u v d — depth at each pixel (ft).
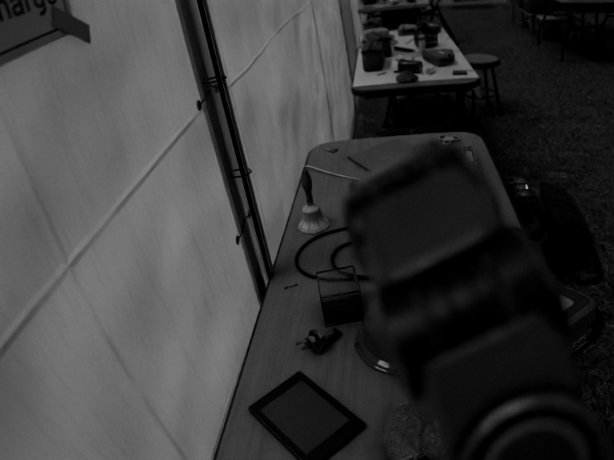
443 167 0.631
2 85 1.212
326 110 7.463
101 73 1.719
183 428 2.234
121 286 1.830
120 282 1.825
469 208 0.564
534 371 0.463
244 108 3.473
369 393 2.504
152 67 2.132
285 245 3.848
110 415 1.667
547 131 10.143
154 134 2.152
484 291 0.497
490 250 0.522
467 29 20.731
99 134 1.715
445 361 0.495
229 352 2.926
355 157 4.899
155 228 2.128
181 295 2.345
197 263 2.560
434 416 0.503
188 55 2.536
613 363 4.723
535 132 10.051
